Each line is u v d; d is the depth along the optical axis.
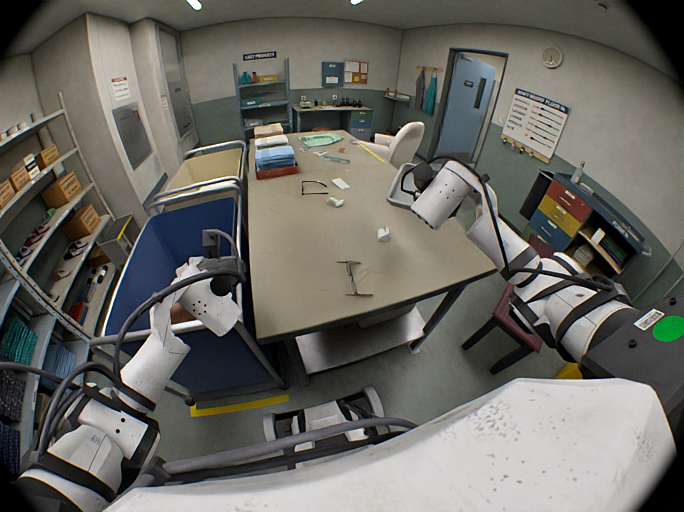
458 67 2.412
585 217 1.124
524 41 1.223
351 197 0.980
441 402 1.093
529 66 1.353
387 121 4.293
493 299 1.615
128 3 0.597
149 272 0.856
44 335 0.652
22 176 0.529
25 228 0.714
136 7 0.731
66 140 0.996
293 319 0.555
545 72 1.222
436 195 0.345
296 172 1.142
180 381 0.799
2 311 0.336
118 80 1.146
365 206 0.931
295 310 0.574
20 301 0.608
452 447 0.052
